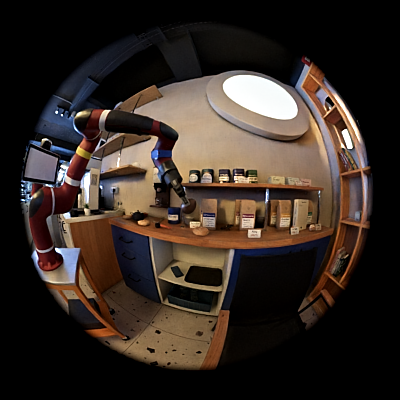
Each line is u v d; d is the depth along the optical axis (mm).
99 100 812
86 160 302
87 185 688
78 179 287
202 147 845
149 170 972
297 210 429
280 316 154
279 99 549
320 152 520
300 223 425
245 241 424
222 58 579
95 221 655
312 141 550
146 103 1079
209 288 501
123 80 764
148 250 566
